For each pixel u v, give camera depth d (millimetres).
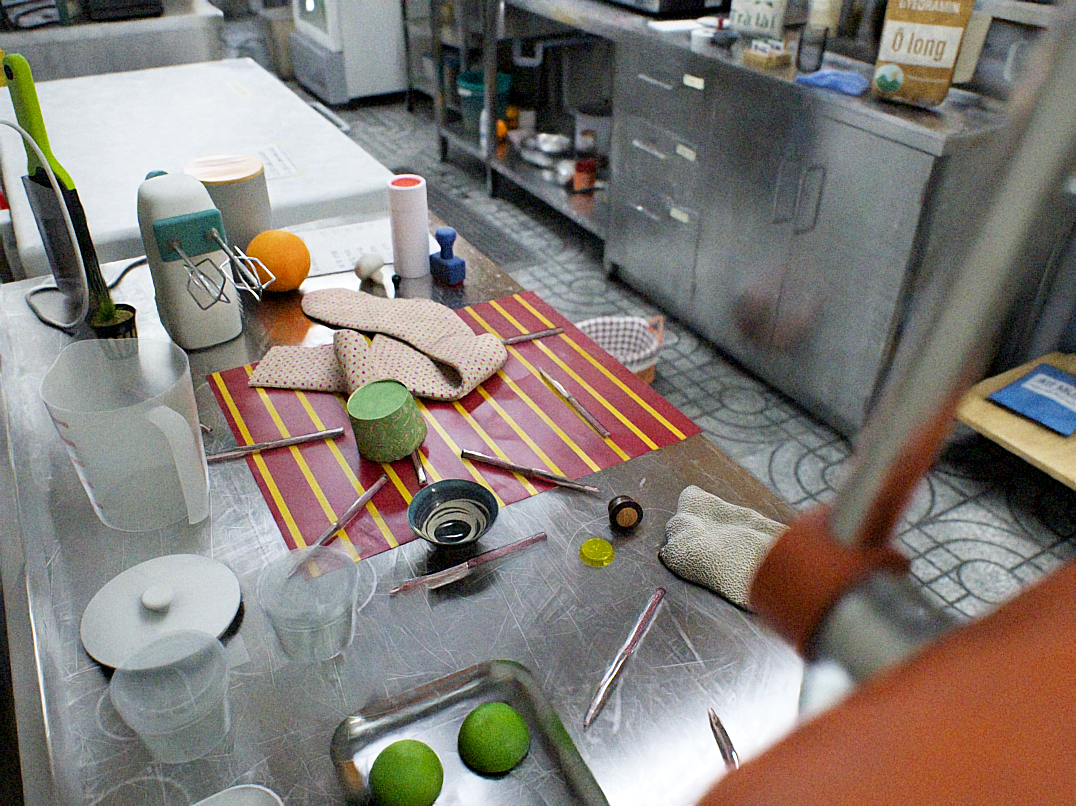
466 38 3911
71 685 630
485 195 3713
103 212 1351
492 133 3534
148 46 2291
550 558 740
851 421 2193
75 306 1100
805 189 2110
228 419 901
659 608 695
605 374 977
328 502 796
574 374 977
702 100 2341
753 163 2240
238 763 580
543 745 589
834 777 128
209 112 1786
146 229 936
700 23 2588
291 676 638
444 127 3936
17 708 533
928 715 137
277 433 882
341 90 4603
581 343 1033
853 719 138
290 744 592
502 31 3412
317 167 1523
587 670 645
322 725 605
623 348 2602
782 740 141
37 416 904
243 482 819
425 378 939
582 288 3010
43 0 2458
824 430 2339
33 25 2157
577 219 3120
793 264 2216
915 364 169
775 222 2187
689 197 2504
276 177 1477
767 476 2177
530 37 4116
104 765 578
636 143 2587
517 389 951
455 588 711
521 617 686
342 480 822
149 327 1058
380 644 663
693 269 2582
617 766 581
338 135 1669
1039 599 162
